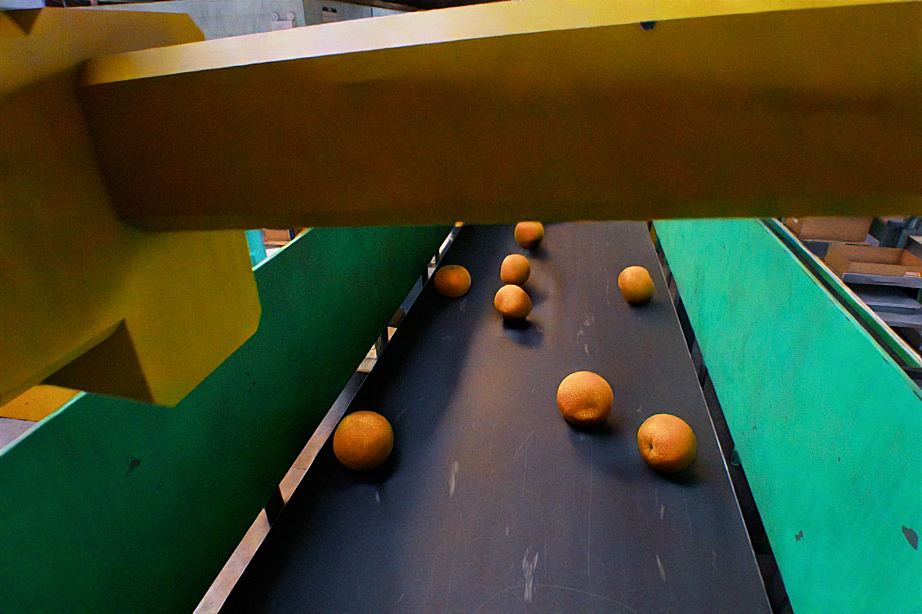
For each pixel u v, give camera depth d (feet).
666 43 0.195
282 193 0.260
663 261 15.860
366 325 2.249
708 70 0.196
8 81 0.225
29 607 0.821
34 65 0.235
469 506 1.574
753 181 0.211
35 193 0.242
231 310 0.404
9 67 0.224
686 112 0.205
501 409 1.988
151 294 0.321
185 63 0.243
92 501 0.935
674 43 0.195
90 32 0.262
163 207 0.279
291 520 1.530
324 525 1.514
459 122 0.226
